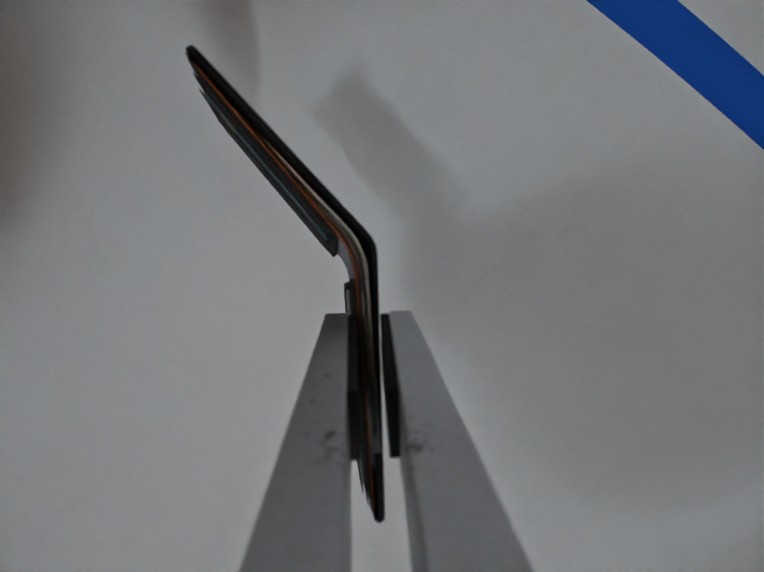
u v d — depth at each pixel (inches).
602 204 10.53
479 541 2.50
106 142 10.36
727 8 10.12
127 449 11.02
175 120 10.33
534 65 10.24
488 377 10.88
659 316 10.77
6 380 10.86
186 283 10.66
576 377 10.89
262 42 10.18
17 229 10.53
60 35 10.13
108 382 10.86
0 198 10.46
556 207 10.53
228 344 10.79
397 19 10.15
